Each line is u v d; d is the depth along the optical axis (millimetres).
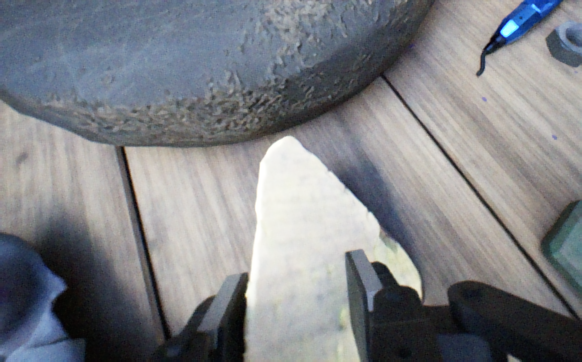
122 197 168
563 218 159
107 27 126
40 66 121
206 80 122
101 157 179
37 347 115
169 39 122
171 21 128
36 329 124
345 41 138
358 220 132
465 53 225
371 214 139
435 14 246
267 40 128
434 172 178
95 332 137
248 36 126
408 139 189
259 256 95
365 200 169
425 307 80
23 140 184
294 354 88
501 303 70
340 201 130
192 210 165
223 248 156
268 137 188
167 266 151
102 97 119
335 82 147
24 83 122
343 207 130
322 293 104
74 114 125
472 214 166
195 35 124
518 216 166
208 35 124
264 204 104
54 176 173
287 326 91
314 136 189
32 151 181
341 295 109
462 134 191
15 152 180
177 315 141
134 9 132
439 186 174
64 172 174
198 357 63
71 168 176
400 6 152
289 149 123
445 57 223
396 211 167
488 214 167
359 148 185
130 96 120
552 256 147
